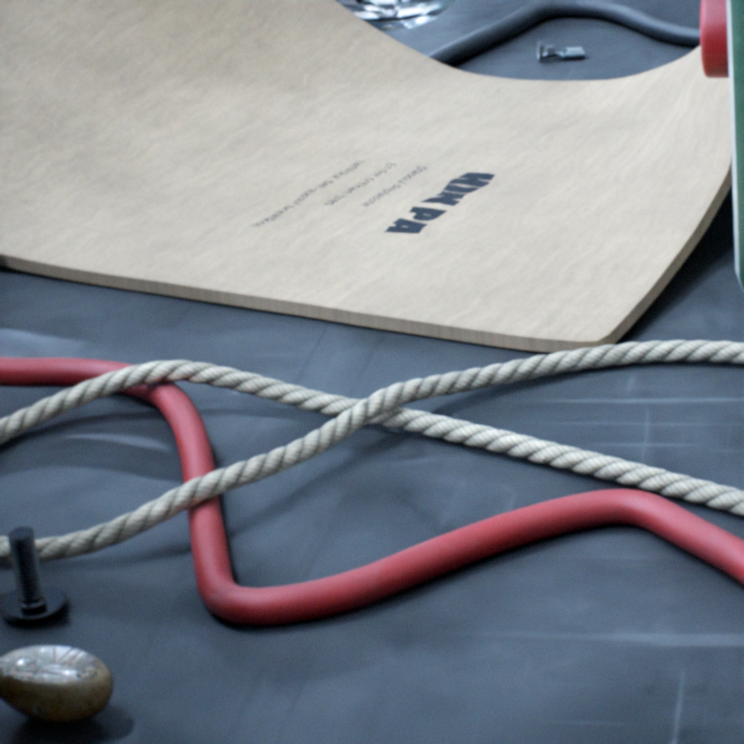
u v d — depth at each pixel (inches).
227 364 23.25
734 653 17.17
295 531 19.61
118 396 22.63
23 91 29.36
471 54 33.69
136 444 21.52
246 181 28.28
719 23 24.98
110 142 29.09
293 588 18.01
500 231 25.93
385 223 26.49
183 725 16.68
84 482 20.79
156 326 24.37
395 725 16.53
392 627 17.92
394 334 23.72
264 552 19.27
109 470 21.00
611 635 17.57
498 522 18.90
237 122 30.08
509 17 34.61
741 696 16.57
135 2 30.78
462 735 16.34
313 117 30.45
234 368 23.13
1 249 26.29
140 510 19.24
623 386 22.08
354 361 23.11
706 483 19.47
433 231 26.12
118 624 18.21
